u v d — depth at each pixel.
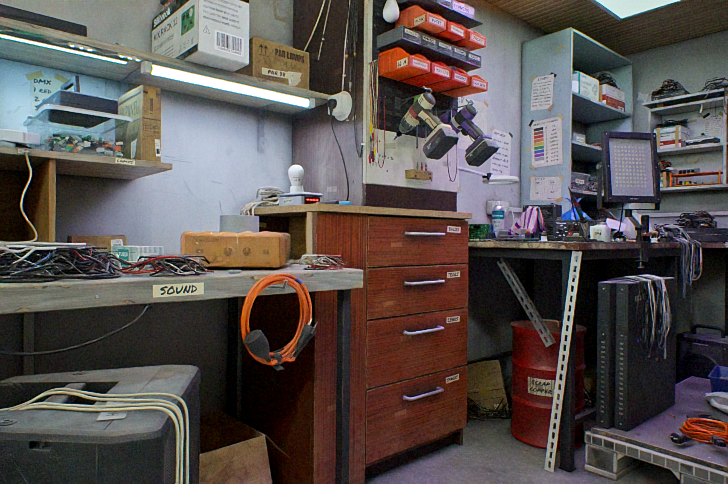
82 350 1.666
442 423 2.075
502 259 2.230
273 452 1.849
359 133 1.839
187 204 1.891
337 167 1.936
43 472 0.669
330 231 1.694
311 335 1.224
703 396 2.268
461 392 2.154
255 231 1.445
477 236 2.290
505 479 1.881
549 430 1.963
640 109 3.873
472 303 3.020
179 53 1.599
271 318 1.866
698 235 3.136
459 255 2.139
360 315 1.783
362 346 1.790
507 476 1.905
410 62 1.712
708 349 2.699
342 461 1.437
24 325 1.547
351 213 1.753
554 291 3.642
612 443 1.883
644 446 1.811
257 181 2.081
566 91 3.102
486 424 2.436
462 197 2.951
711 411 2.150
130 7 1.755
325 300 1.683
